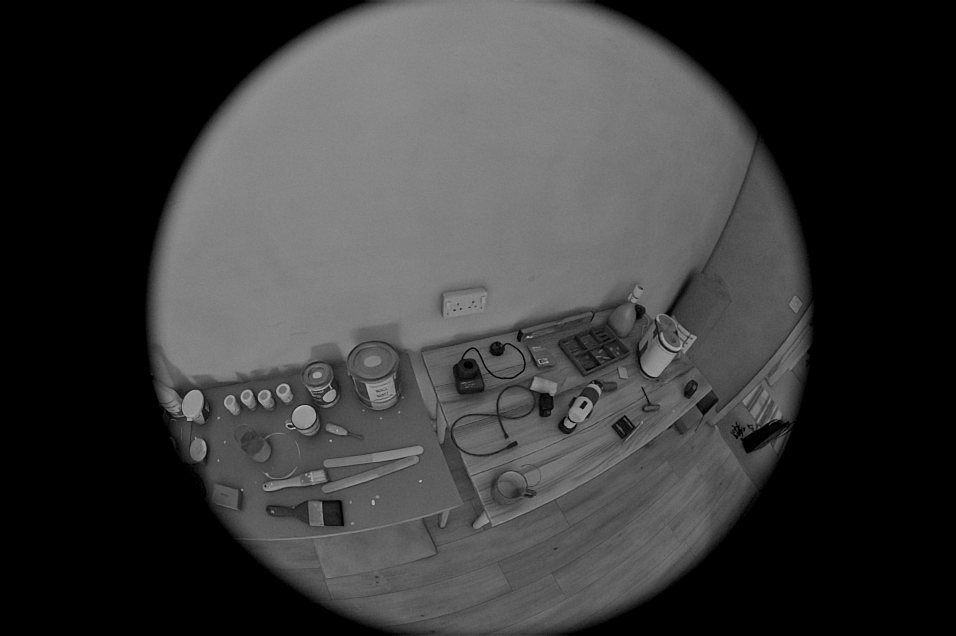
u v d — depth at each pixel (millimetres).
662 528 1176
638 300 1560
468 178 717
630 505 1314
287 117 428
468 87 544
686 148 898
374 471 699
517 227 889
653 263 1364
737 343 1532
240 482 553
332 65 392
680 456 1559
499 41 474
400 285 864
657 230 1189
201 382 730
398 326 972
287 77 363
